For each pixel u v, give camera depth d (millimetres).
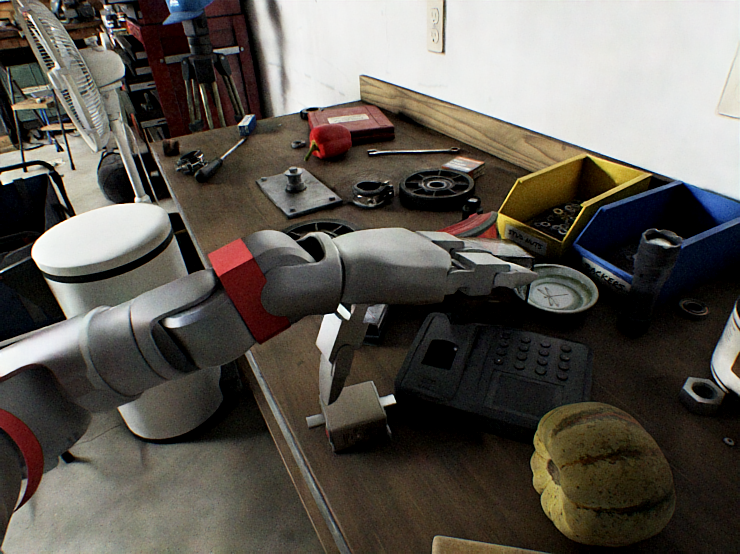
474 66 937
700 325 500
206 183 908
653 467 284
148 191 3032
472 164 853
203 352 282
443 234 412
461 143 1012
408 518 347
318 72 1630
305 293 294
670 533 326
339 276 303
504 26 835
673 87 614
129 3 1900
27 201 2058
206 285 279
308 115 1157
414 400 420
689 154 624
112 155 3111
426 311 548
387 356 490
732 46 539
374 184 795
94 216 1287
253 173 936
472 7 888
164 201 3045
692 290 551
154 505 1312
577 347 451
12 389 266
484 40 889
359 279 312
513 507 349
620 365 460
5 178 3609
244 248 295
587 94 732
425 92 1114
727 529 325
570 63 741
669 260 434
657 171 672
